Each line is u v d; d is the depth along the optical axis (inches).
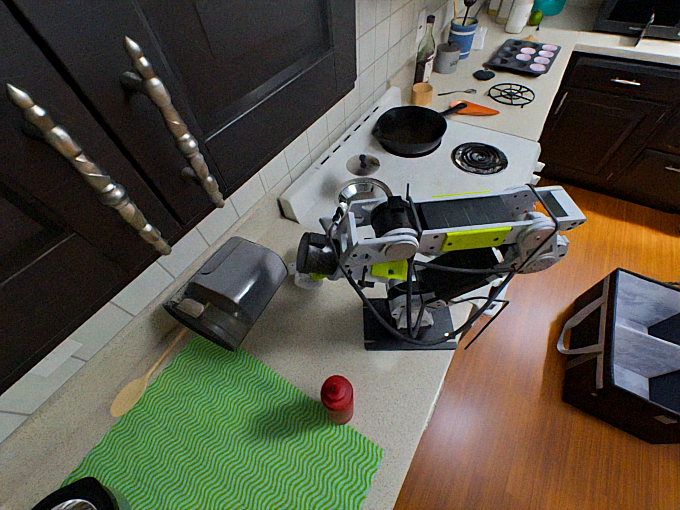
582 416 52.62
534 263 17.15
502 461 49.48
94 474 22.00
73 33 6.30
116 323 23.91
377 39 40.67
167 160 9.17
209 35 8.82
